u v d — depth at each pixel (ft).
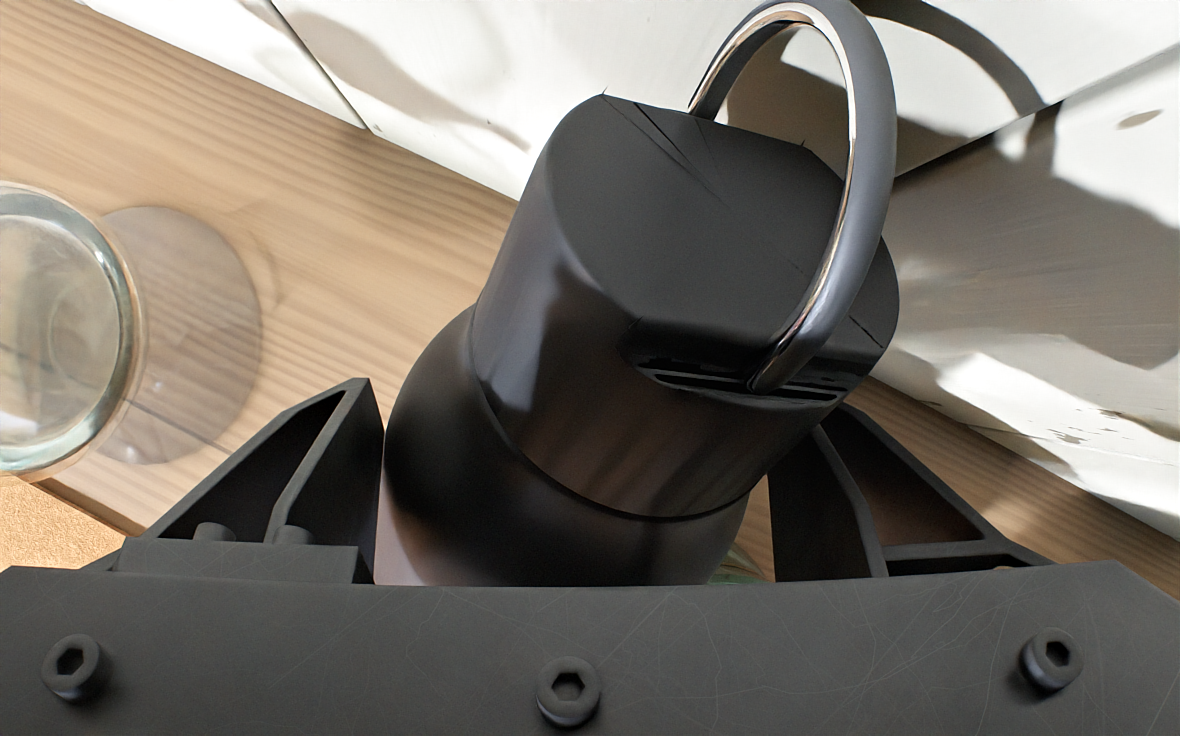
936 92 0.284
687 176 0.293
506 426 0.321
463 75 0.550
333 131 0.956
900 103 0.307
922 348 0.731
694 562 0.385
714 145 0.312
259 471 0.350
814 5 0.236
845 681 0.171
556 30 0.398
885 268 0.309
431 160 0.972
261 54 0.766
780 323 0.265
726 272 0.269
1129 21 0.191
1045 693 0.167
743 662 0.174
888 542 0.385
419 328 0.978
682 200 0.283
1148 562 1.111
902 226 0.446
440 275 0.978
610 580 0.363
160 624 0.171
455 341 0.385
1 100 0.902
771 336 0.248
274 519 0.277
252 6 0.591
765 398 0.261
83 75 0.914
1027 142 0.286
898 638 0.178
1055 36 0.215
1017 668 0.172
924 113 0.305
